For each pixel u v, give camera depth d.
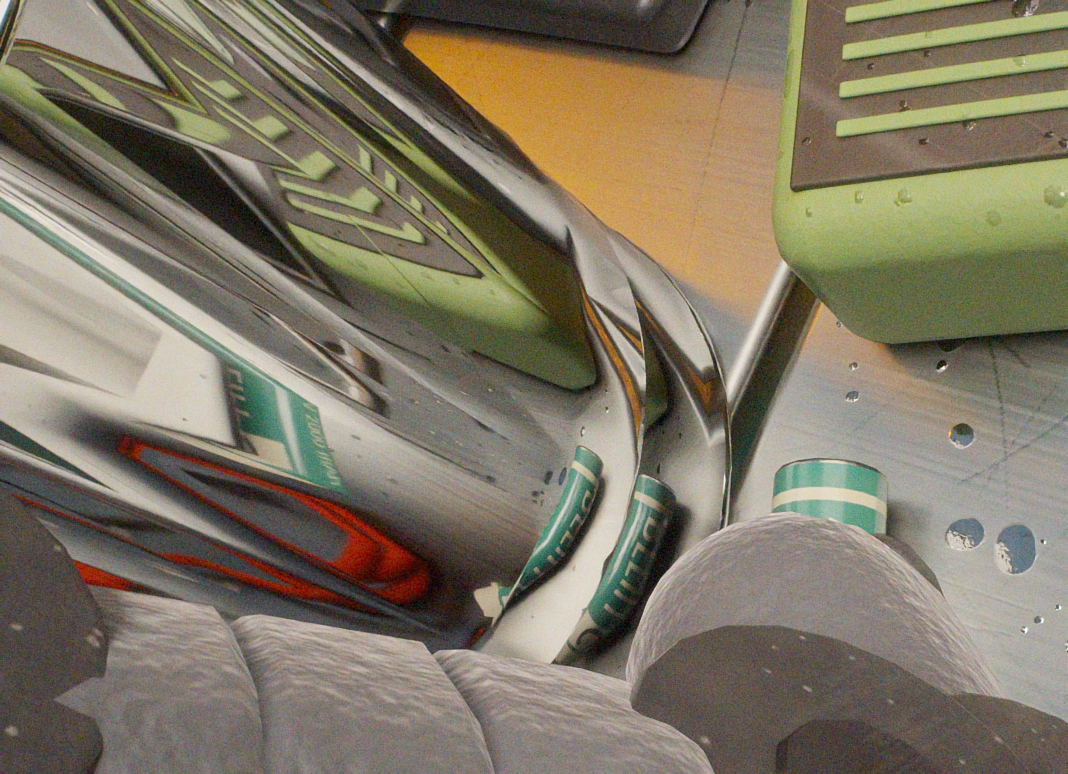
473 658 0.065
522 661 0.067
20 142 0.123
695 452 0.223
